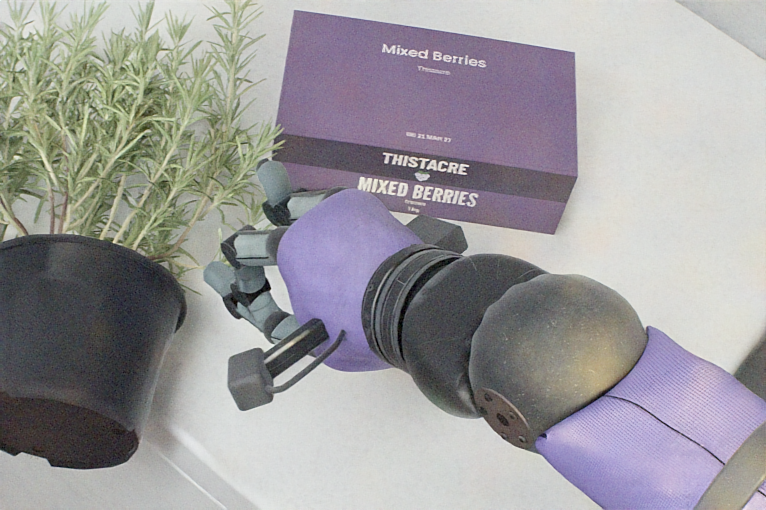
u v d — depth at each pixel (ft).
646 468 1.601
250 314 2.406
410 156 3.110
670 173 3.452
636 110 3.559
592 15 3.740
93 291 2.622
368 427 2.983
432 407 3.023
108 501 3.698
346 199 2.099
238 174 2.905
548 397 1.694
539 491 2.933
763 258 3.332
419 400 3.030
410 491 2.908
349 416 2.994
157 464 3.193
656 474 1.595
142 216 3.048
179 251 3.063
